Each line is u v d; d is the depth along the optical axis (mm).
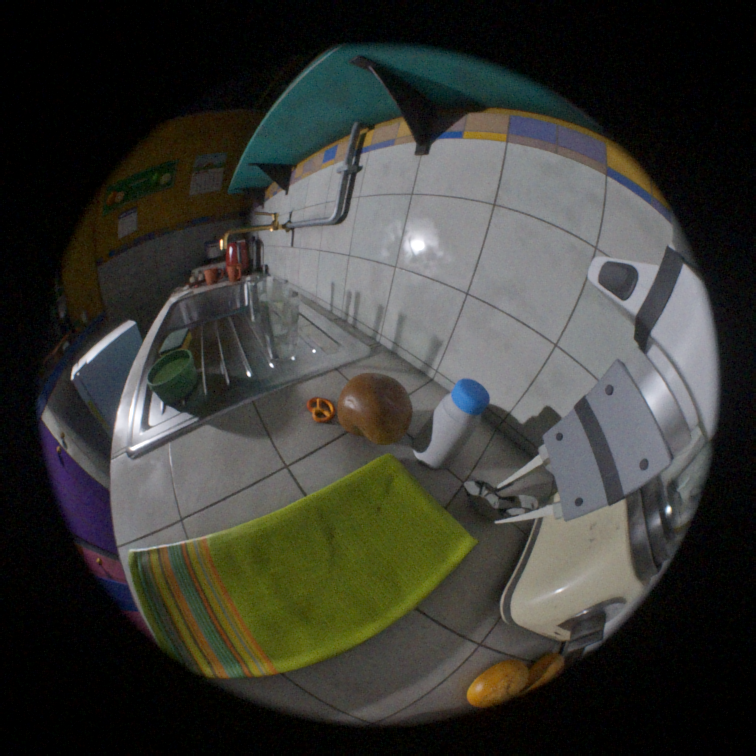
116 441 100
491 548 144
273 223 494
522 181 110
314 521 142
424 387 341
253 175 397
